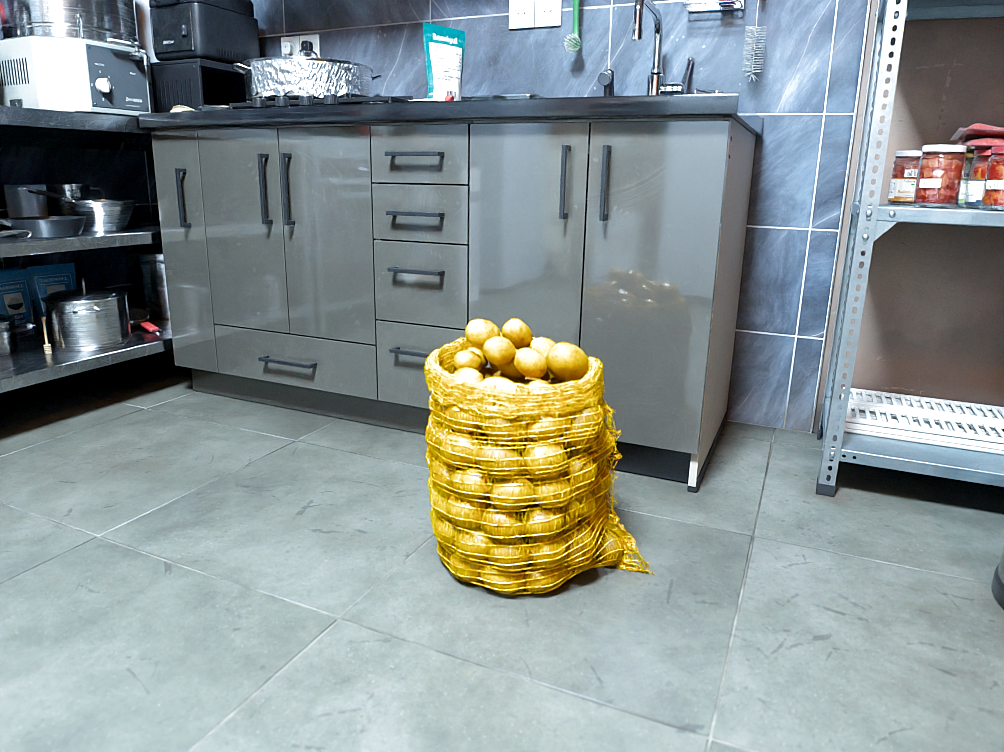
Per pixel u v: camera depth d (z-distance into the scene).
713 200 1.433
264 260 1.968
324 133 1.785
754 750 0.880
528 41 2.101
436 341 1.793
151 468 1.696
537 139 1.556
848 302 1.503
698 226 1.457
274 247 1.941
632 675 1.015
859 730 0.912
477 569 1.208
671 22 1.923
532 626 1.125
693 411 1.557
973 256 1.766
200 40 2.180
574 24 1.975
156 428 1.965
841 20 1.754
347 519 1.466
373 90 2.359
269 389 2.167
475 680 0.999
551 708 0.948
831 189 1.859
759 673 1.022
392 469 1.724
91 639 1.061
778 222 1.933
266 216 1.927
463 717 0.929
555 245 1.598
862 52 1.753
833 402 1.564
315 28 2.394
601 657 1.053
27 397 2.208
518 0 2.075
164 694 0.953
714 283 1.473
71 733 0.877
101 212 2.025
